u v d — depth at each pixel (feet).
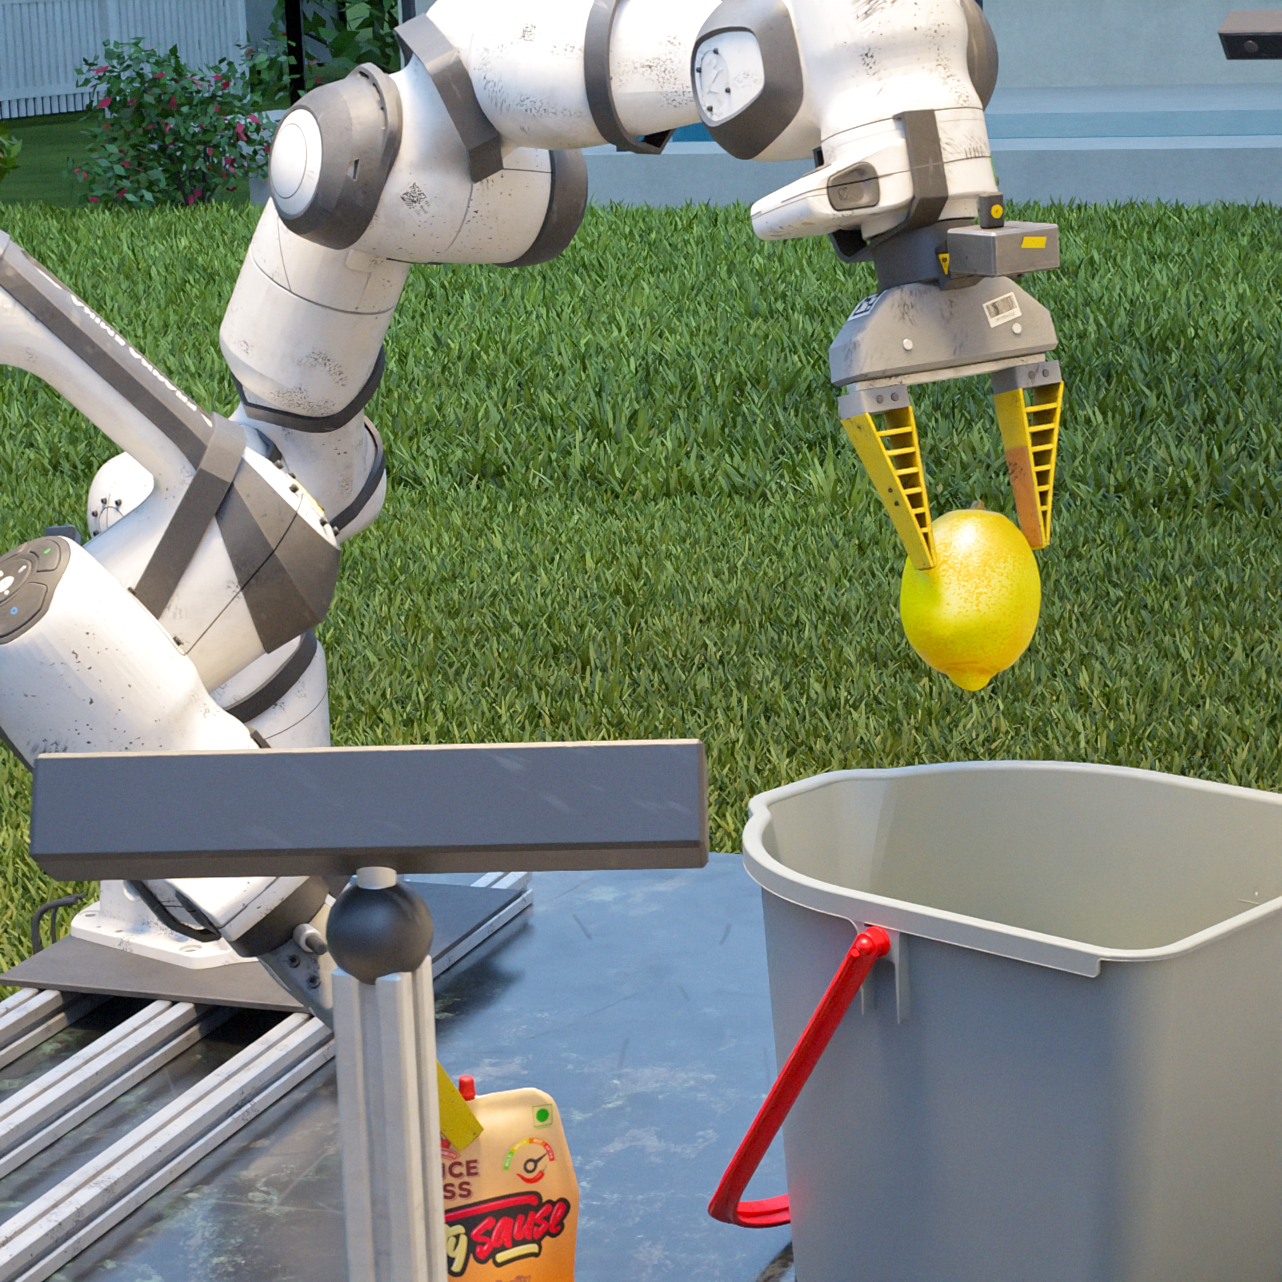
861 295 35.567
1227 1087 5.241
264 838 2.544
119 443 4.878
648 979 7.599
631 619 19.595
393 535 22.183
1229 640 18.161
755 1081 6.888
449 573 21.178
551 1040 7.195
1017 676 17.568
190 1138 6.506
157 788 2.562
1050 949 5.044
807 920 5.466
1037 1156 5.199
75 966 7.472
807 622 19.076
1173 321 31.275
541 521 22.913
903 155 5.316
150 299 38.591
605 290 37.648
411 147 6.531
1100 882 6.117
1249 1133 5.333
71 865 2.570
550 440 26.828
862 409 5.345
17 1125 6.527
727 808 15.002
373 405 27.973
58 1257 6.012
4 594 4.636
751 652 18.589
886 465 5.366
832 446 25.600
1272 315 32.214
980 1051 5.235
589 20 6.130
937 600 5.424
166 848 2.547
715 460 24.377
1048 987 5.100
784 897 5.465
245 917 4.593
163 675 4.664
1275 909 5.176
